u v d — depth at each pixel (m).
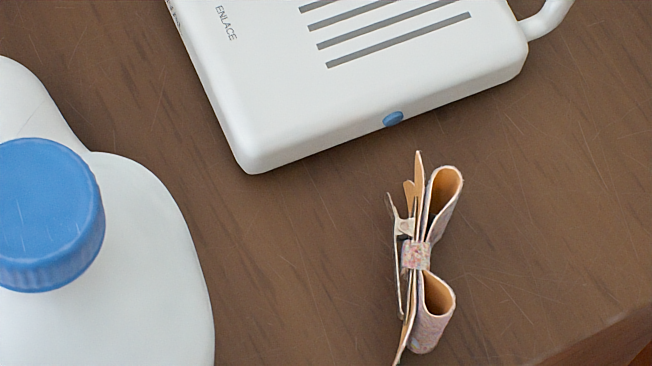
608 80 0.652
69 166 0.344
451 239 0.617
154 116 0.627
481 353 0.599
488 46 0.614
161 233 0.398
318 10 0.614
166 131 0.625
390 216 0.596
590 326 0.607
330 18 0.613
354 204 0.619
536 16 0.632
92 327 0.371
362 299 0.603
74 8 0.643
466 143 0.634
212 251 0.606
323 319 0.599
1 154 0.344
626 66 0.655
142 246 0.386
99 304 0.369
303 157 0.617
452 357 0.597
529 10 0.662
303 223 0.614
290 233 0.612
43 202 0.341
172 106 0.629
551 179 0.631
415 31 0.614
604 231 0.624
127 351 0.379
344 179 0.623
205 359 0.400
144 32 0.642
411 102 0.610
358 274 0.607
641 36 0.662
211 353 0.406
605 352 0.831
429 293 0.580
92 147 0.619
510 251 0.617
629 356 0.902
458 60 0.611
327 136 0.604
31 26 0.638
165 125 0.626
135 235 0.385
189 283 0.399
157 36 0.641
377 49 0.609
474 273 0.612
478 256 0.615
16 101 0.564
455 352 0.598
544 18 0.627
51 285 0.347
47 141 0.346
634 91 0.651
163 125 0.626
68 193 0.342
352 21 0.613
